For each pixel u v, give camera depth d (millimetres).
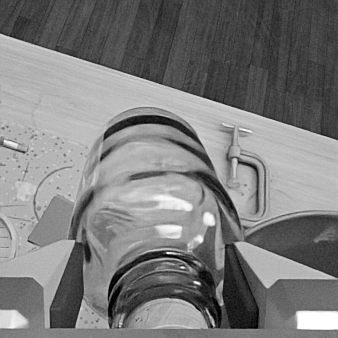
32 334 51
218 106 592
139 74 1494
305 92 1625
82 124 538
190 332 52
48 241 472
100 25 1533
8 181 490
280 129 601
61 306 79
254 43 1658
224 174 556
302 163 588
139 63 1511
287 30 1719
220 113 589
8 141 499
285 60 1661
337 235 415
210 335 52
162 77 1510
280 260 93
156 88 581
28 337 51
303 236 414
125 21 1563
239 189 553
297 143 598
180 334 52
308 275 84
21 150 501
